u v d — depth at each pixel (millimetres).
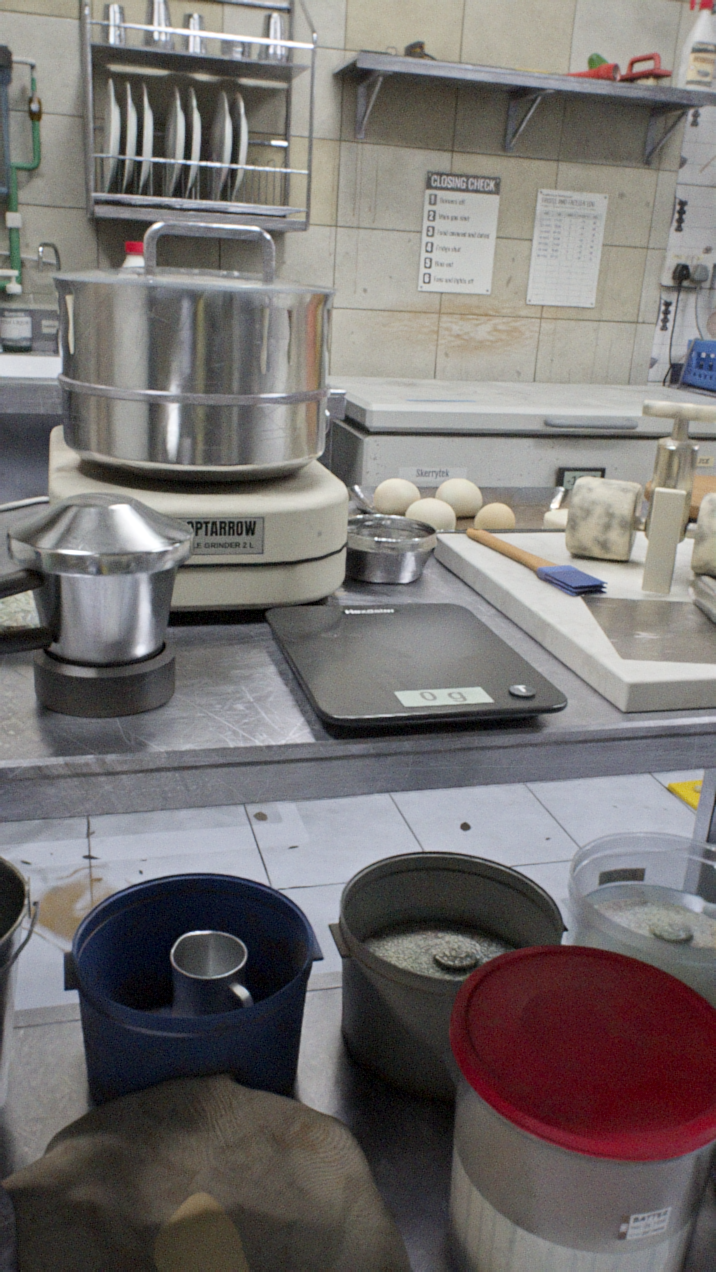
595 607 857
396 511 1215
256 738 647
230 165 2364
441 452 2316
